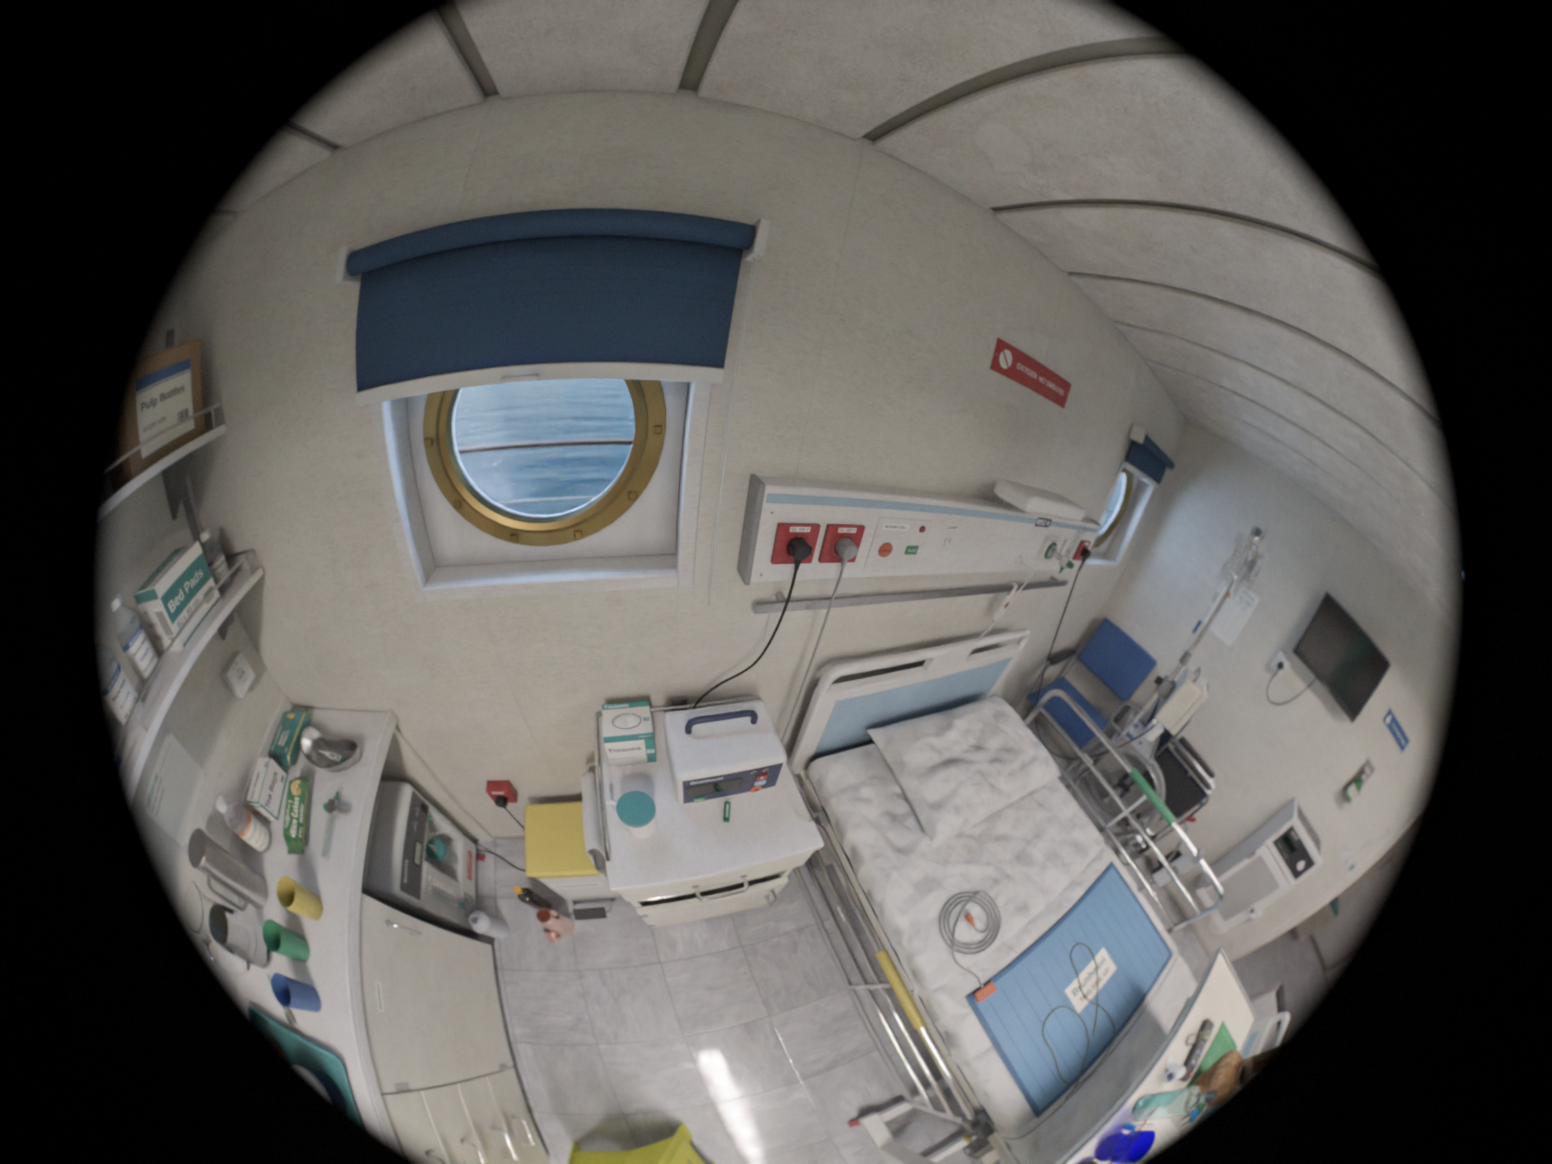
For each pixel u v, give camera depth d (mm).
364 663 555
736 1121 376
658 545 786
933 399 698
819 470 717
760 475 684
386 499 431
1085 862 778
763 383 585
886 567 844
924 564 883
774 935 1058
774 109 268
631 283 407
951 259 517
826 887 1252
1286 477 630
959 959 577
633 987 785
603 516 700
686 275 426
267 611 357
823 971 944
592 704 866
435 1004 280
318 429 299
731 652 918
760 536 689
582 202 312
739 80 195
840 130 310
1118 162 135
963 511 825
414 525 517
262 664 378
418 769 755
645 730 775
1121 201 217
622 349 461
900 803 977
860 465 739
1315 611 536
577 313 405
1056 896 700
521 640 697
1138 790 1418
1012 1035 362
